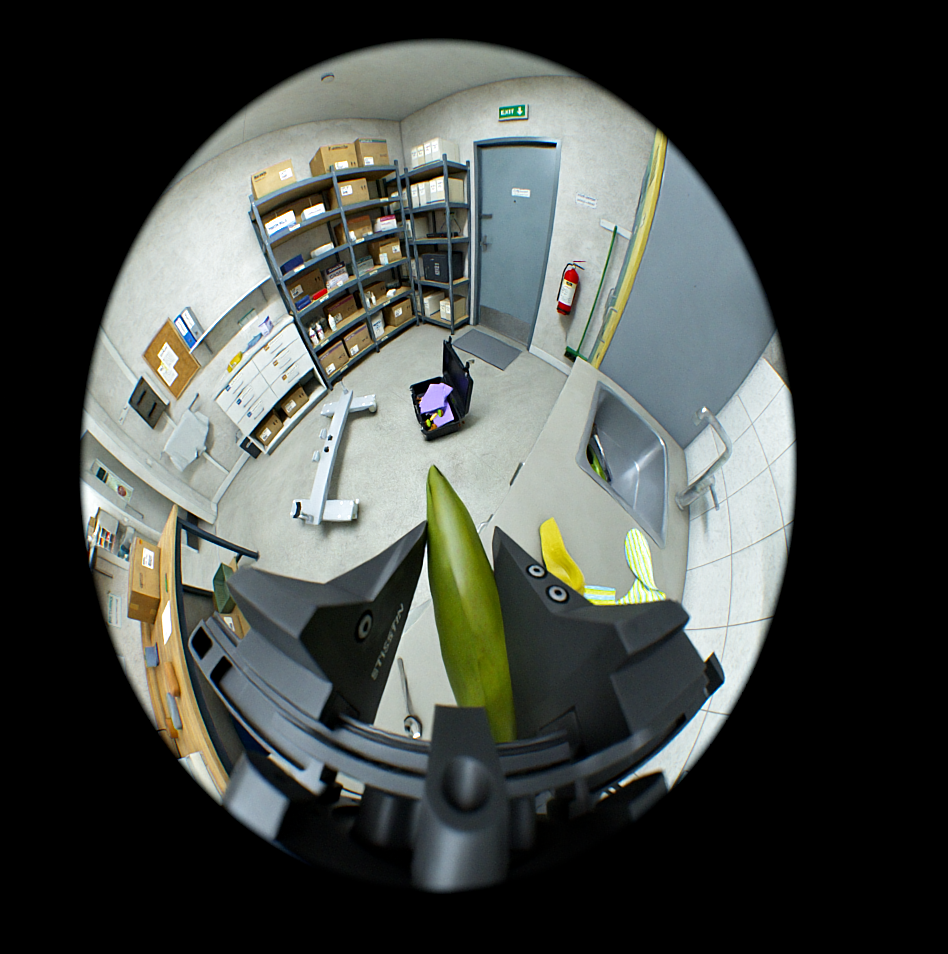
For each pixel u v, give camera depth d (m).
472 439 1.522
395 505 1.328
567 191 0.599
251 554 1.095
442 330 2.383
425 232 1.664
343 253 1.457
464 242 1.598
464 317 2.307
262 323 1.007
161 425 0.576
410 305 2.244
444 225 1.549
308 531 1.273
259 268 0.885
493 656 0.058
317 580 1.105
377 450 1.552
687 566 0.195
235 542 1.230
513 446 1.464
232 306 0.785
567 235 0.897
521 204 0.965
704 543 0.160
